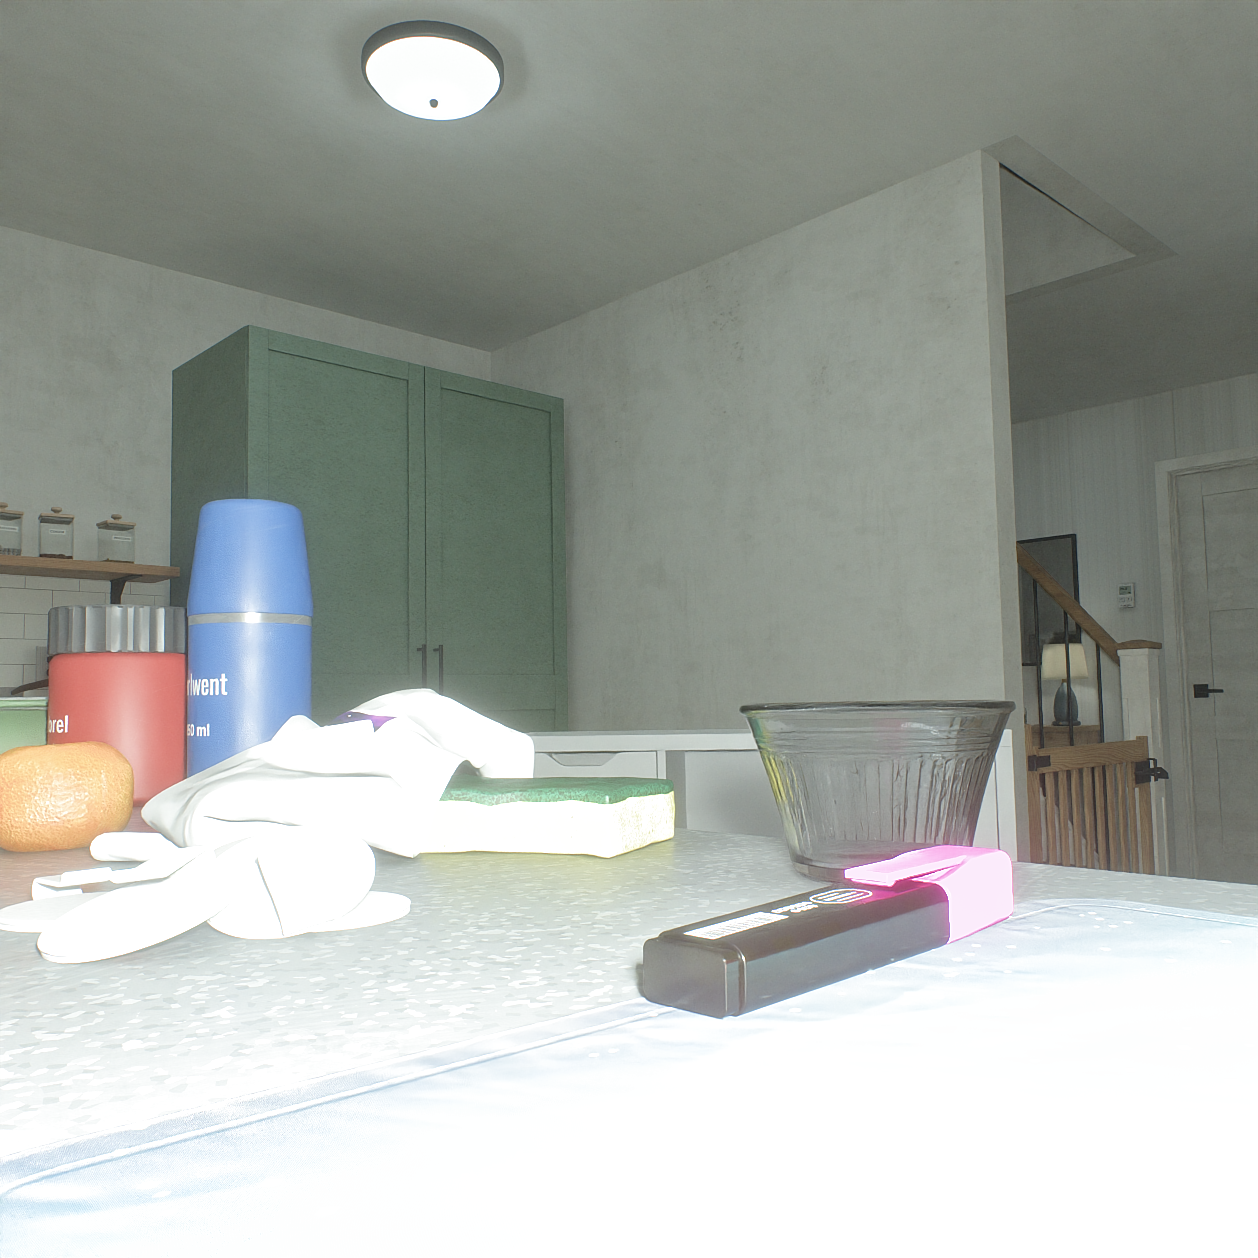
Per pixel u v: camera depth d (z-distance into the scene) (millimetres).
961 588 2874
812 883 347
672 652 3644
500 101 2608
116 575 3240
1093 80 2567
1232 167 3007
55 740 671
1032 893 322
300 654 634
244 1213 125
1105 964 232
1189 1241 115
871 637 3073
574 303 3935
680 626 3621
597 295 3862
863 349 3128
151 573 3241
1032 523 5714
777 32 2359
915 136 2808
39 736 745
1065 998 207
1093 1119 148
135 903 280
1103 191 3136
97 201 3079
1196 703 5154
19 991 231
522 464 3808
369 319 4058
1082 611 3650
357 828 400
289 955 260
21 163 2858
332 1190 131
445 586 3549
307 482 3231
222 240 3350
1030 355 4641
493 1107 157
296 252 3449
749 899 321
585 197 3112
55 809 457
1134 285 3866
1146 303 4047
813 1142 142
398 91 2419
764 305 3405
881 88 2584
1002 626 2791
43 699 731
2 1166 139
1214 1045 178
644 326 3801
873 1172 133
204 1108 158
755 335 3428
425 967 245
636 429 3812
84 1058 185
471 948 264
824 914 222
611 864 396
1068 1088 160
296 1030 199
